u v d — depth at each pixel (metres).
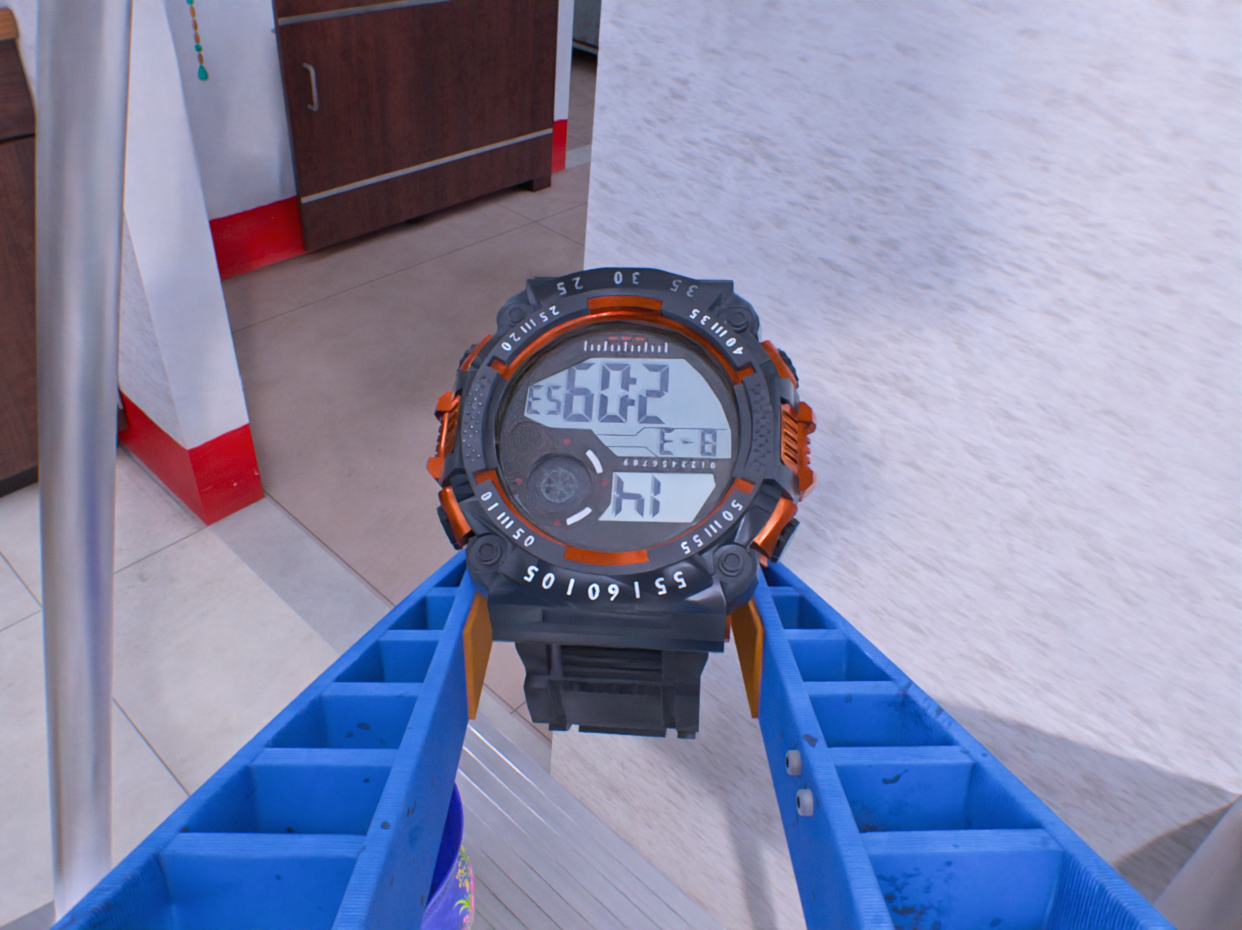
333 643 1.505
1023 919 0.085
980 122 0.459
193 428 1.562
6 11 1.255
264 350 2.155
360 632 1.528
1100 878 0.078
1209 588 0.481
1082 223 0.447
